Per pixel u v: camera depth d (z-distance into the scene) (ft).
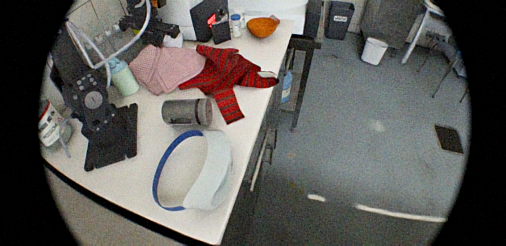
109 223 1.037
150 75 1.779
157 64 1.807
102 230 1.006
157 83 1.845
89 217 1.050
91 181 1.214
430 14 6.708
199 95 1.758
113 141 1.367
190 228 1.035
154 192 1.118
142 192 1.172
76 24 1.619
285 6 3.010
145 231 1.018
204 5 2.278
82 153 1.367
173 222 1.056
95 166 1.256
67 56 0.912
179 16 2.191
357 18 8.293
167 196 1.157
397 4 5.821
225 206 1.115
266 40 2.404
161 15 2.238
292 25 2.686
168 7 2.131
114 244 0.959
